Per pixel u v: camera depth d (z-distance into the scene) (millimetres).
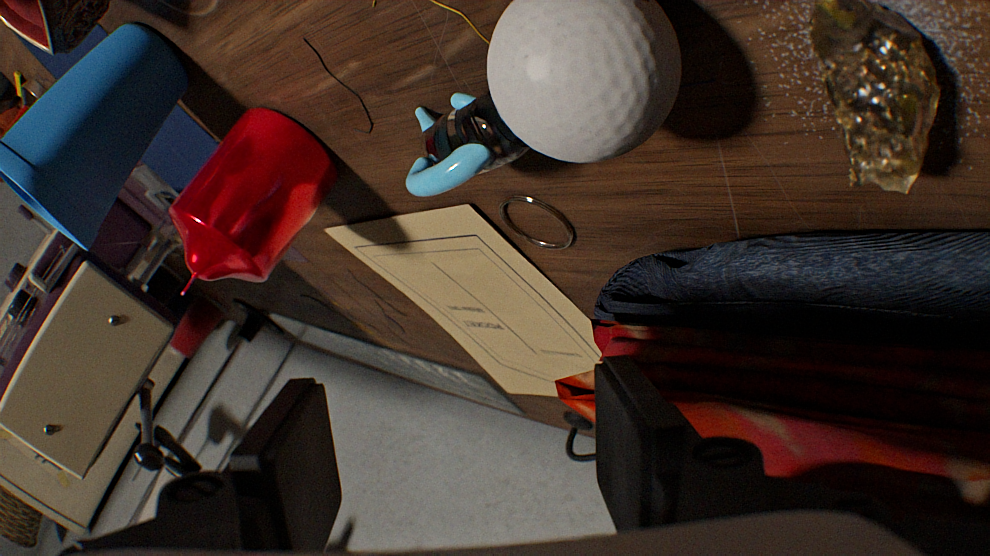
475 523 542
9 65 445
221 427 916
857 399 134
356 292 467
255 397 909
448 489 586
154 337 406
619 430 107
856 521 54
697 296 187
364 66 207
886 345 130
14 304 371
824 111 131
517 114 123
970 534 61
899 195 138
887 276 139
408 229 306
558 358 366
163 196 463
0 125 550
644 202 198
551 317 319
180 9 229
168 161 420
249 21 214
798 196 159
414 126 226
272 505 92
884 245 140
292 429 103
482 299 345
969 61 96
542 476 535
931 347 121
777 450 182
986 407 107
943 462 138
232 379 991
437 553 57
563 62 111
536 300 309
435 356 519
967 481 140
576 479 513
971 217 128
